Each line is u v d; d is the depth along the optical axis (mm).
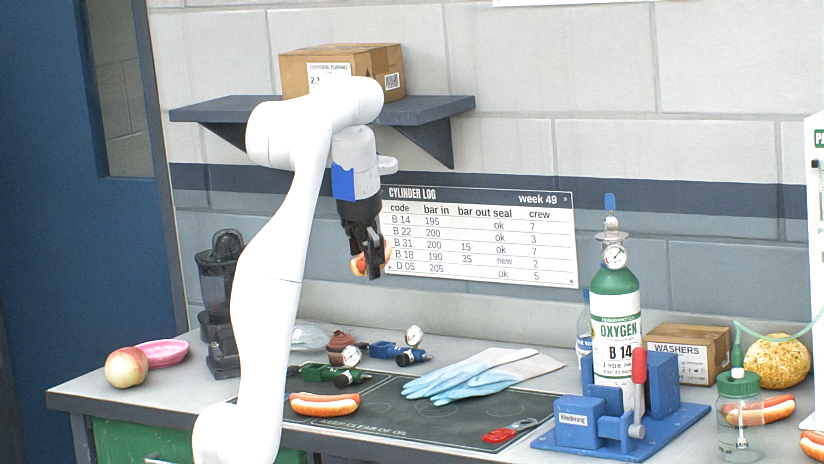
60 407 3074
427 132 3043
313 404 2765
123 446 3032
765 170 2756
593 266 3001
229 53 3392
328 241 3360
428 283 3236
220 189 3502
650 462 2433
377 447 2634
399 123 2929
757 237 2795
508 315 3103
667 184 2871
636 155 2893
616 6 2844
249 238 3488
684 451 2465
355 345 3064
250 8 3333
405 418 2733
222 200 3506
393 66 3067
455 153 3120
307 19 3250
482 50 3028
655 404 2574
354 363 2939
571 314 3019
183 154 3540
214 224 3538
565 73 2936
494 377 2843
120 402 2973
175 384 3047
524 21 2960
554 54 2940
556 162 2997
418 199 3190
